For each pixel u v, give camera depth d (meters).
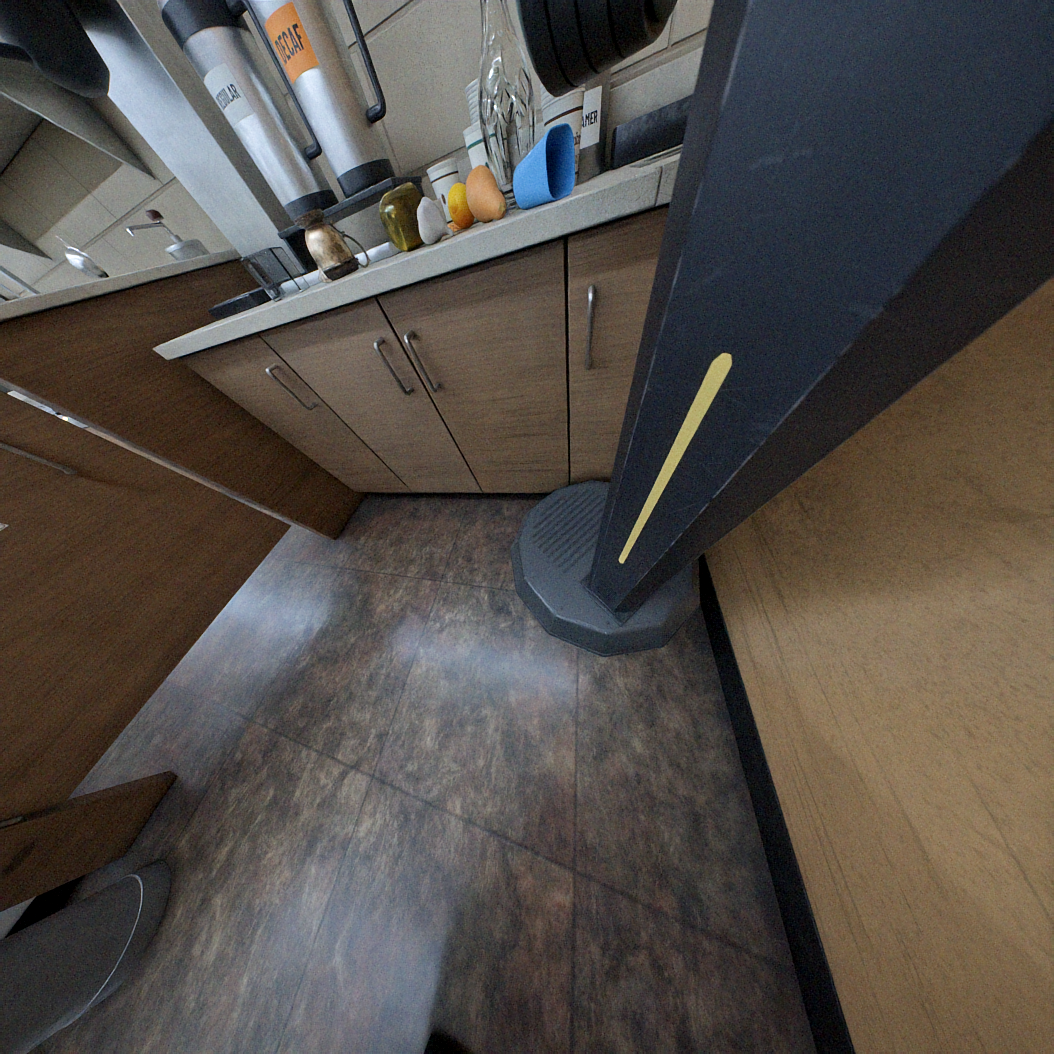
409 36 0.573
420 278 0.439
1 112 0.718
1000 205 0.052
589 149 0.579
